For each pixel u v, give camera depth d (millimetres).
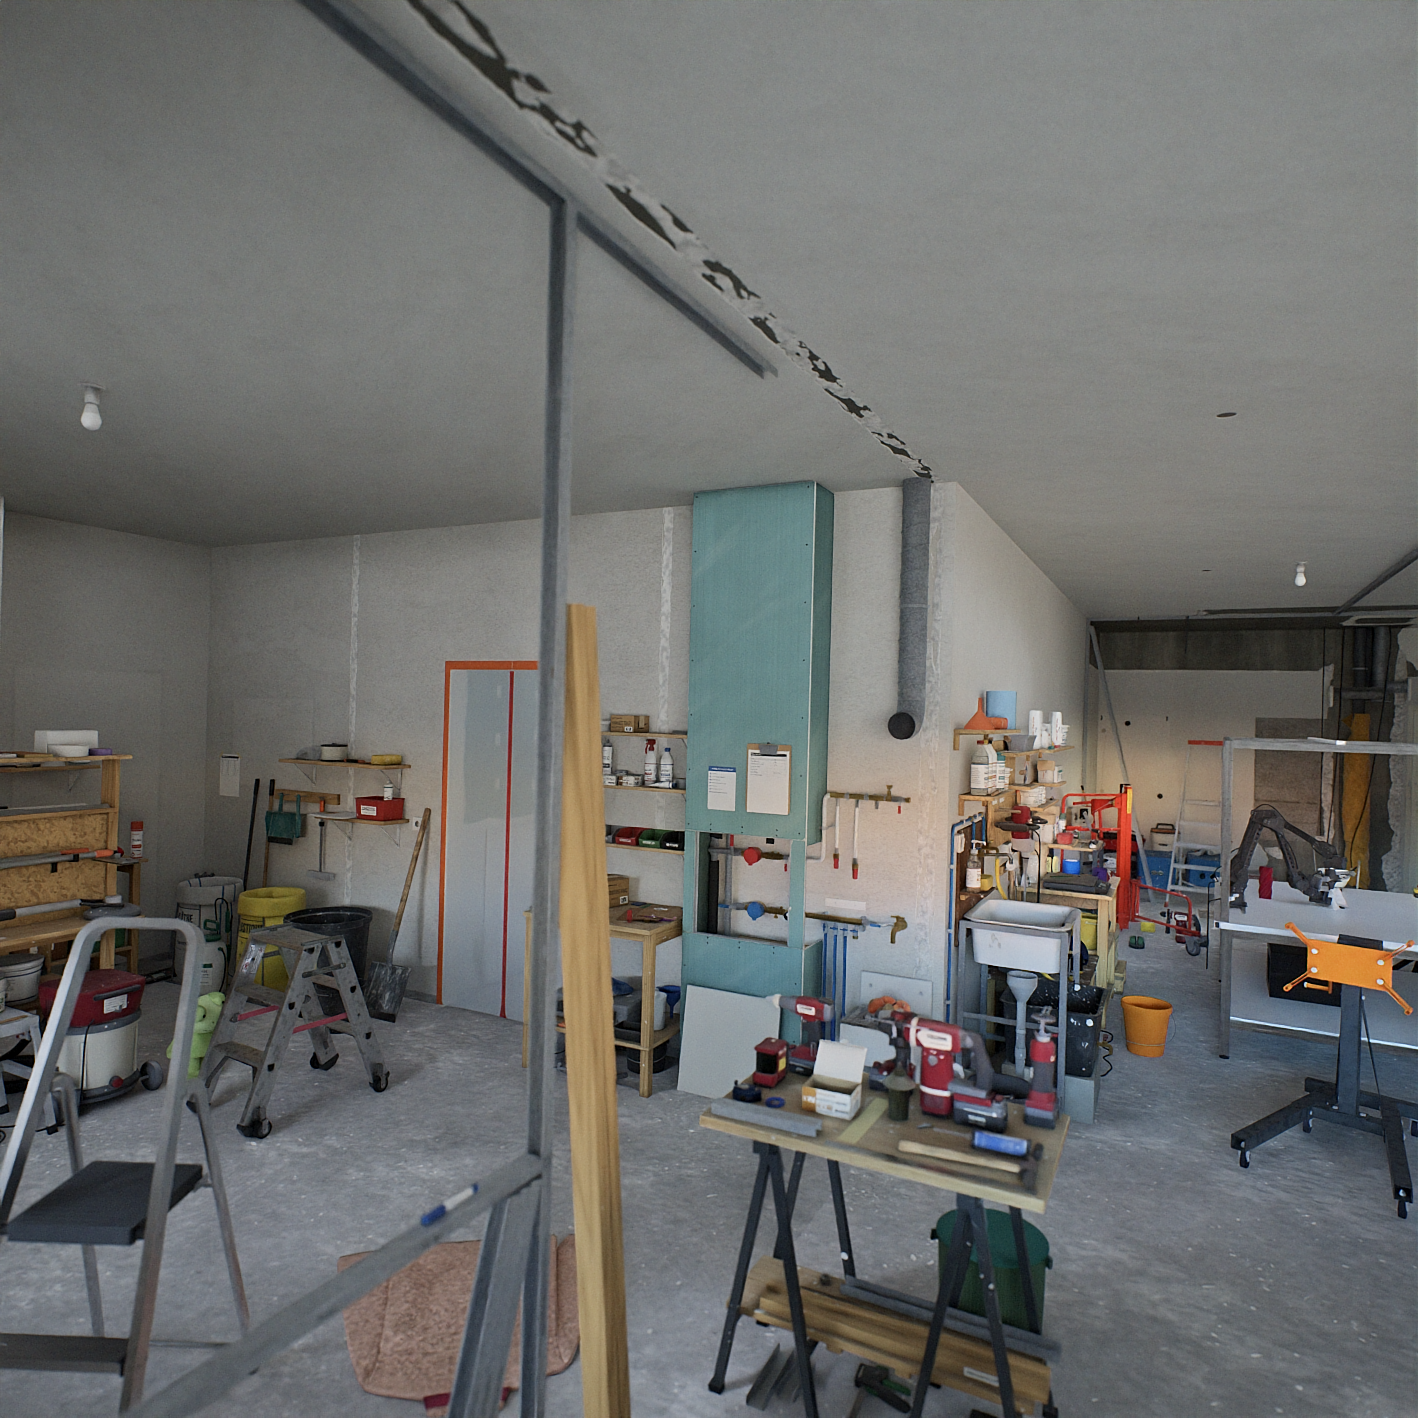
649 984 4446
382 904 5968
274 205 2066
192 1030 2307
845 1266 2732
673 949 4989
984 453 3859
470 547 5670
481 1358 1805
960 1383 2279
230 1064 4725
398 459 4195
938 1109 2480
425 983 5793
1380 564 6233
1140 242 2128
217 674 6745
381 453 4101
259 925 5676
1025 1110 2468
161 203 2069
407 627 5899
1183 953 7508
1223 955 5172
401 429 3733
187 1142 3885
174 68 1624
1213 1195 3668
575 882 2069
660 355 2882
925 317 2558
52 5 1483
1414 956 4770
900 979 4393
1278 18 1443
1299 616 9085
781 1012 4404
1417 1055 4751
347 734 6132
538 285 2425
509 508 5176
